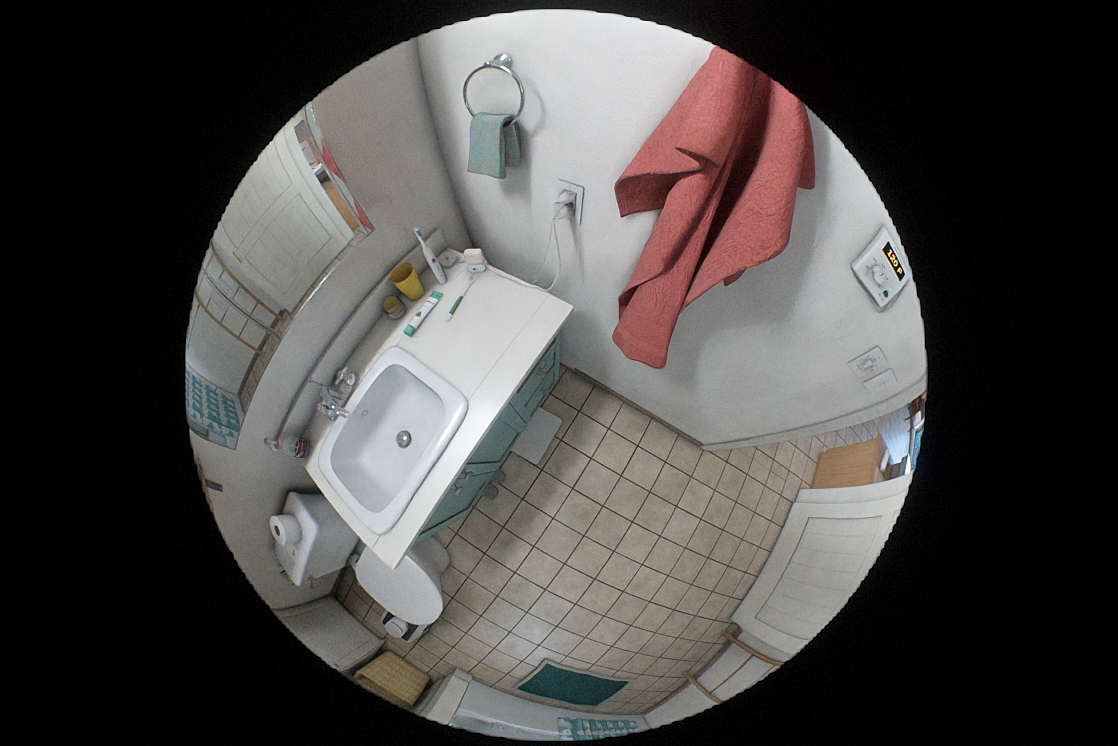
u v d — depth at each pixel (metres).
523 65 0.242
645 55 0.154
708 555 1.187
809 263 0.309
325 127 0.202
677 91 0.202
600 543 1.240
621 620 1.063
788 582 0.806
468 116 0.403
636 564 1.193
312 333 0.522
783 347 0.509
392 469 0.695
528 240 0.756
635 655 0.950
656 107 0.250
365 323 0.674
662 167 0.298
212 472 0.190
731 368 0.712
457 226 0.817
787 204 0.185
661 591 1.123
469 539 1.234
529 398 1.061
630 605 1.100
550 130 0.384
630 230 0.529
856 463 0.908
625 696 0.768
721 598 1.065
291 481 0.584
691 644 0.943
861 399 0.388
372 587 0.730
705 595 1.088
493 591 1.130
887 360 0.252
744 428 0.944
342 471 0.584
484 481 1.118
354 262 0.543
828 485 1.103
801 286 0.358
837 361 0.399
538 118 0.364
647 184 0.399
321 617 0.636
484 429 0.614
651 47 0.130
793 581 0.773
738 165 0.240
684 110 0.195
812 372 0.487
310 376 0.558
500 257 0.927
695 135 0.171
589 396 1.519
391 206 0.539
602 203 0.503
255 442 0.407
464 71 0.267
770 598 0.835
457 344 0.689
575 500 1.323
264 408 0.428
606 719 0.558
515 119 0.347
